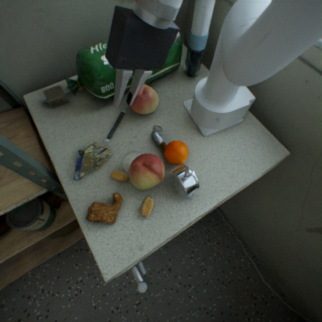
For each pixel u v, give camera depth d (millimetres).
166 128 541
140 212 442
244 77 294
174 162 456
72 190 457
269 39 239
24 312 1048
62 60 582
